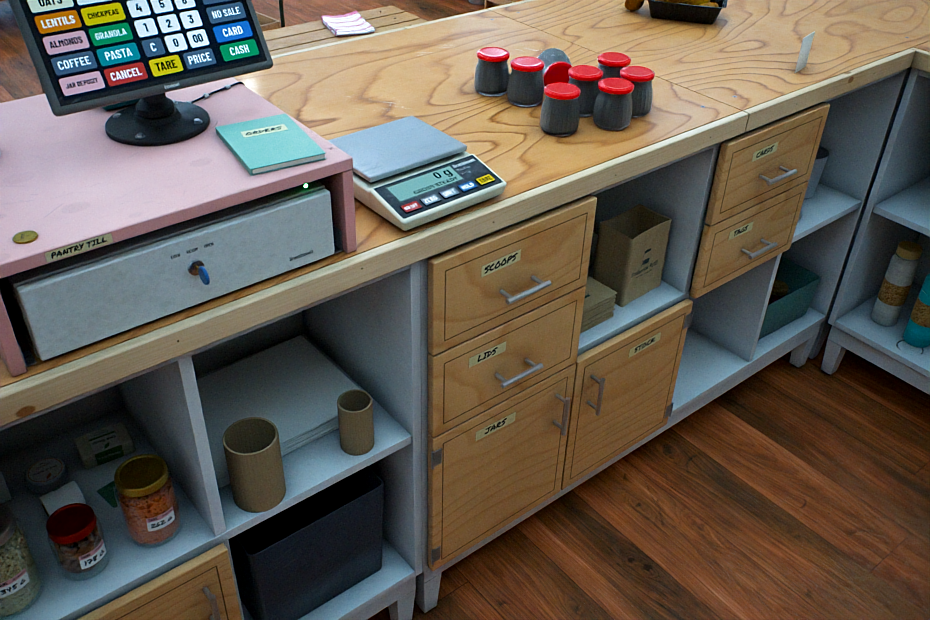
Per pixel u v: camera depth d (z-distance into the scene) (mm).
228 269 1151
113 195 1084
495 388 1613
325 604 1704
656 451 2349
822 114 1910
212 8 1188
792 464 2322
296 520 1865
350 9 5420
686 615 1935
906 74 2123
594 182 1516
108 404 1576
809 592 1993
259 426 1405
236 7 1207
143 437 1536
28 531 1362
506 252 1447
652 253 1889
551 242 1511
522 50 1992
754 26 2178
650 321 1875
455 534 1768
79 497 1376
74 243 996
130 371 1096
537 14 2212
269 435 1409
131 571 1307
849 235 2388
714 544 2098
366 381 1633
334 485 1834
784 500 2218
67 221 1030
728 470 2298
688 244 1884
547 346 1656
